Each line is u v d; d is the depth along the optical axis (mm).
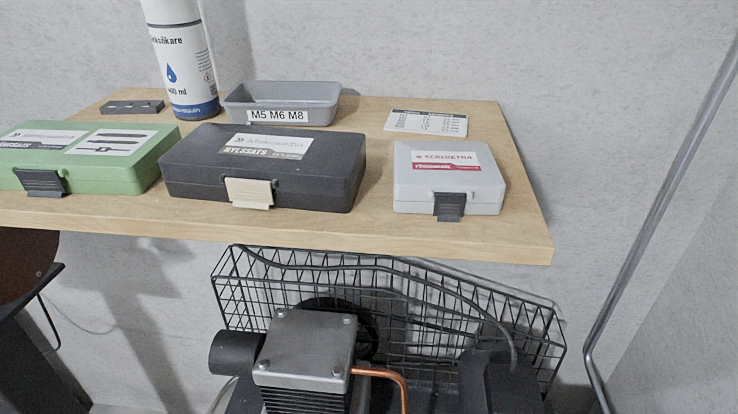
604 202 711
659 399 796
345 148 404
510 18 560
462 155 411
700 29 542
